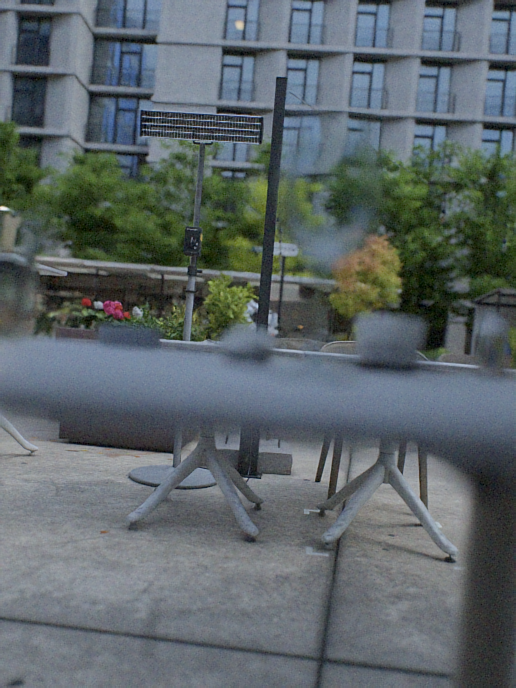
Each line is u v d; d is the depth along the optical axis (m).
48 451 3.728
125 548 2.175
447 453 0.260
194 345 2.240
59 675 1.351
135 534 2.334
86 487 2.961
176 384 0.307
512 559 0.593
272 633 1.630
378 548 2.408
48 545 2.141
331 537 2.332
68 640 1.505
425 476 2.938
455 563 2.307
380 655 1.560
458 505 3.223
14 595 1.728
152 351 0.830
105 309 4.109
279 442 0.267
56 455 3.632
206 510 2.738
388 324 0.759
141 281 17.466
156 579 1.924
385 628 1.715
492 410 0.309
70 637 1.521
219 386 0.317
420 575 2.151
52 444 3.957
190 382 0.328
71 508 2.599
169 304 17.335
